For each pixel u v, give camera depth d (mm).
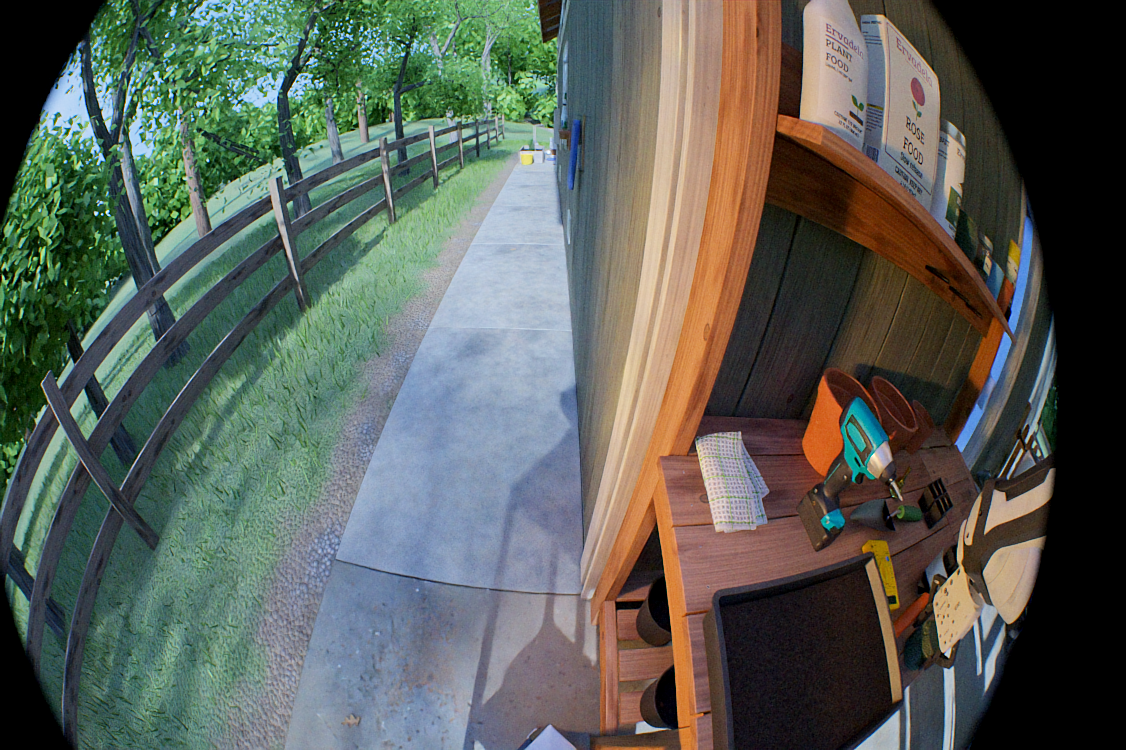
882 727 432
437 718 900
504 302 2754
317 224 5328
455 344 2360
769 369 556
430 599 1210
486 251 3565
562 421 1852
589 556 1087
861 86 140
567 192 3226
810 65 171
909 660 177
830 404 433
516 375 2119
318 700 876
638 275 694
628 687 961
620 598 945
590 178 1442
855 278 410
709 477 490
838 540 390
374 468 1643
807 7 125
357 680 961
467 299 2807
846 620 265
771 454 534
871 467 289
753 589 320
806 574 315
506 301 2765
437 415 1896
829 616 280
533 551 1356
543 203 5052
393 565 1301
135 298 1052
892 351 464
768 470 508
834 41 124
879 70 119
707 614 341
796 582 316
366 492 1544
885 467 265
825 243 388
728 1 195
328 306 2911
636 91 586
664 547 530
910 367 471
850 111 167
